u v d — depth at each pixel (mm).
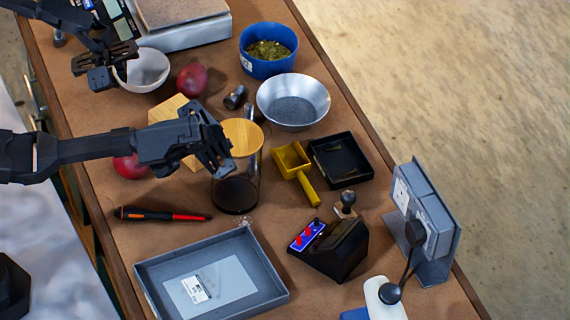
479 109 4021
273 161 2540
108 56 2525
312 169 2529
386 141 3899
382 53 4185
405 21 4308
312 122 2618
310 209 2455
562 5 4424
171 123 2032
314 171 2526
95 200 2442
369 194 2490
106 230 2391
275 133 2595
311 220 2435
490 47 4237
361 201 2476
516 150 3900
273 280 2324
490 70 4155
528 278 3543
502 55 4212
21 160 2026
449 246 2271
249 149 2310
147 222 2411
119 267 2330
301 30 2825
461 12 4360
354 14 4319
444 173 3816
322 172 2512
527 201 3751
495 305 3471
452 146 3898
